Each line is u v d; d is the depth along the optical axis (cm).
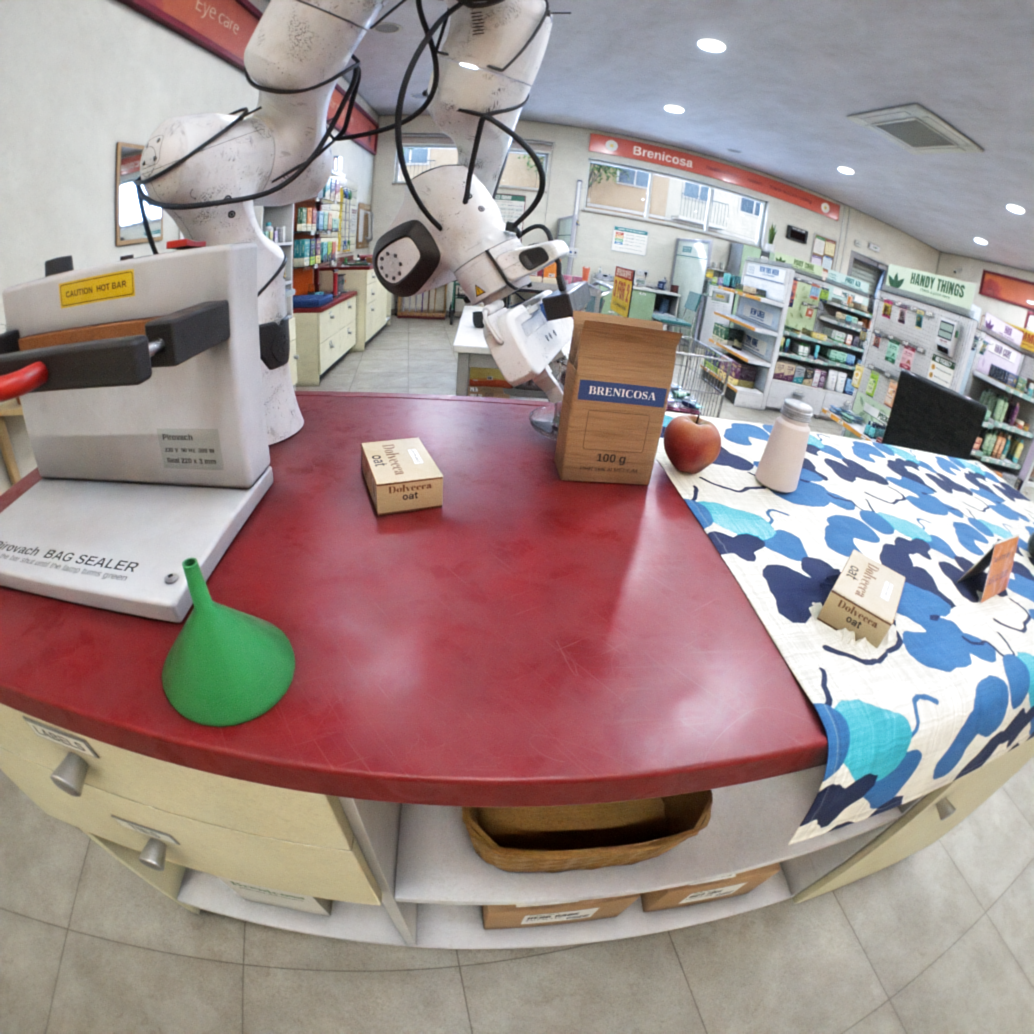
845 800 24.8
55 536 30.5
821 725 25.8
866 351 279.8
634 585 37.9
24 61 62.1
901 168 336.6
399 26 251.4
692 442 52.6
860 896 75.8
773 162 507.2
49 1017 31.8
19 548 28.0
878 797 25.5
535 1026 57.7
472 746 24.3
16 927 43.2
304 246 321.7
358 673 27.8
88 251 130.1
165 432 37.0
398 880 47.2
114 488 38.3
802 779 61.7
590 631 33.0
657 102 392.1
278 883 39.1
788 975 62.3
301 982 59.2
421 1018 57.3
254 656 24.6
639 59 289.2
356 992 60.0
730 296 641.9
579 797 24.0
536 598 35.6
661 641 32.6
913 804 51.1
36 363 20.1
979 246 462.9
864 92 219.3
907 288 232.4
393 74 364.3
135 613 27.6
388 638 30.6
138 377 22.2
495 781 22.7
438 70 37.2
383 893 44.0
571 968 69.5
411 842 52.3
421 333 562.1
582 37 263.2
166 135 29.6
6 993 30.8
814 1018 51.7
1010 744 28.2
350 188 479.6
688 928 76.6
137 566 29.6
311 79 33.7
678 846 53.5
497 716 26.3
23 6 50.4
